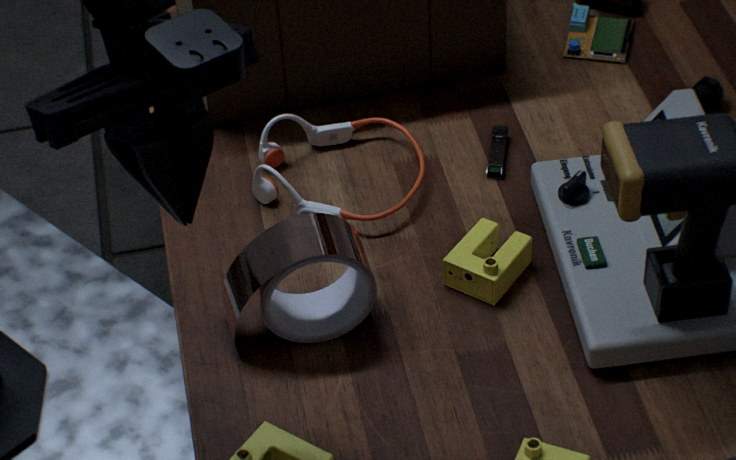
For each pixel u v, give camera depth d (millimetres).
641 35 1498
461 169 1357
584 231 1243
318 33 1380
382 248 1285
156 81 978
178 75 859
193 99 871
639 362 1163
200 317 1233
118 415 1391
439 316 1221
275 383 1175
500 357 1184
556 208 1266
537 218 1303
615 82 1443
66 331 1476
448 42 1422
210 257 1287
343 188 1346
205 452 1127
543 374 1168
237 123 1424
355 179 1354
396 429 1134
